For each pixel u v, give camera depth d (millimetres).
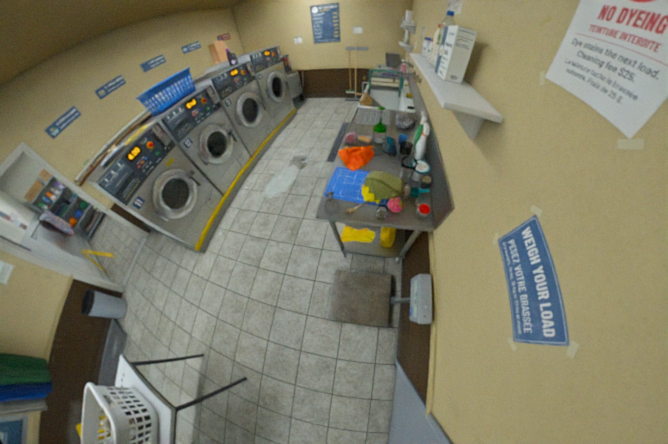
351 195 868
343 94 3674
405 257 1430
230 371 818
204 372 736
